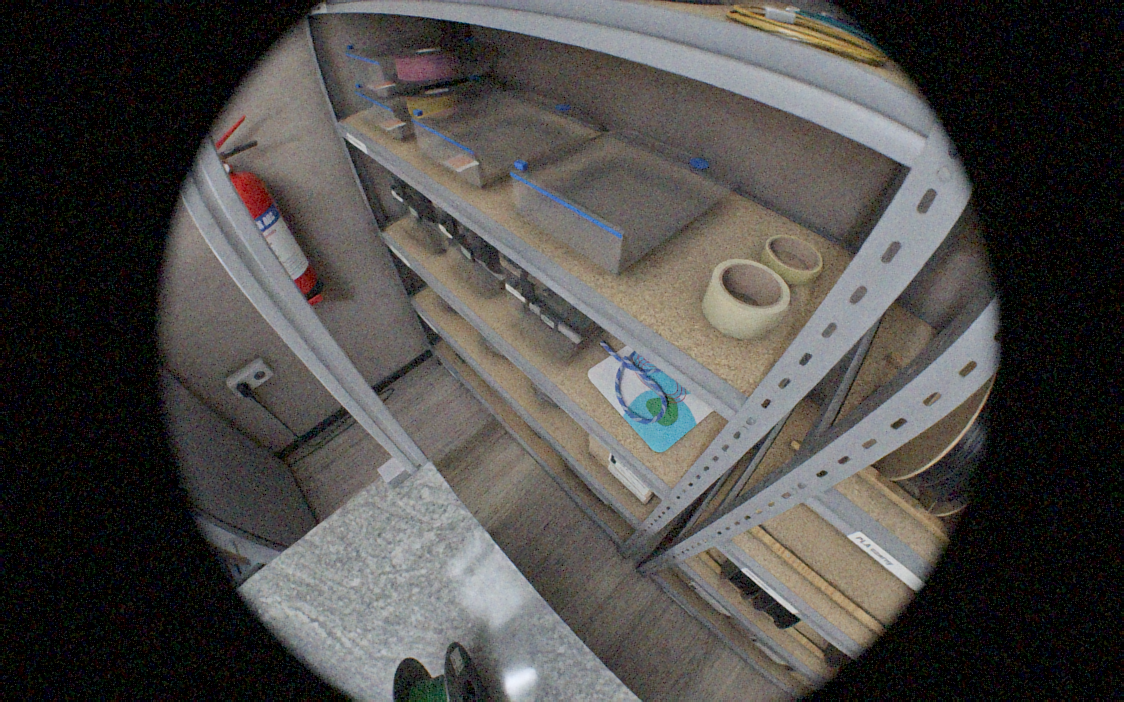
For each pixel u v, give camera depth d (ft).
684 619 3.778
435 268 3.460
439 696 1.182
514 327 3.046
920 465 0.984
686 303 1.637
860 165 1.746
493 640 1.685
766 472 2.354
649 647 3.606
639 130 2.606
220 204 0.795
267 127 2.619
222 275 2.981
